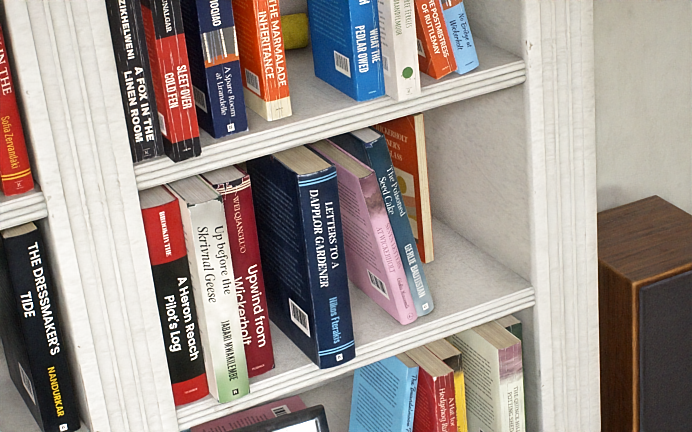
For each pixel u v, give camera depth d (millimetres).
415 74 1510
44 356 1471
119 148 1391
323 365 1586
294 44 1676
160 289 1487
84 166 1385
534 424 1819
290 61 1661
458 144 1796
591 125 1659
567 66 1613
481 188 1772
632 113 2132
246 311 1552
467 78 1563
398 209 1603
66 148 1369
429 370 1683
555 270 1717
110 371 1478
